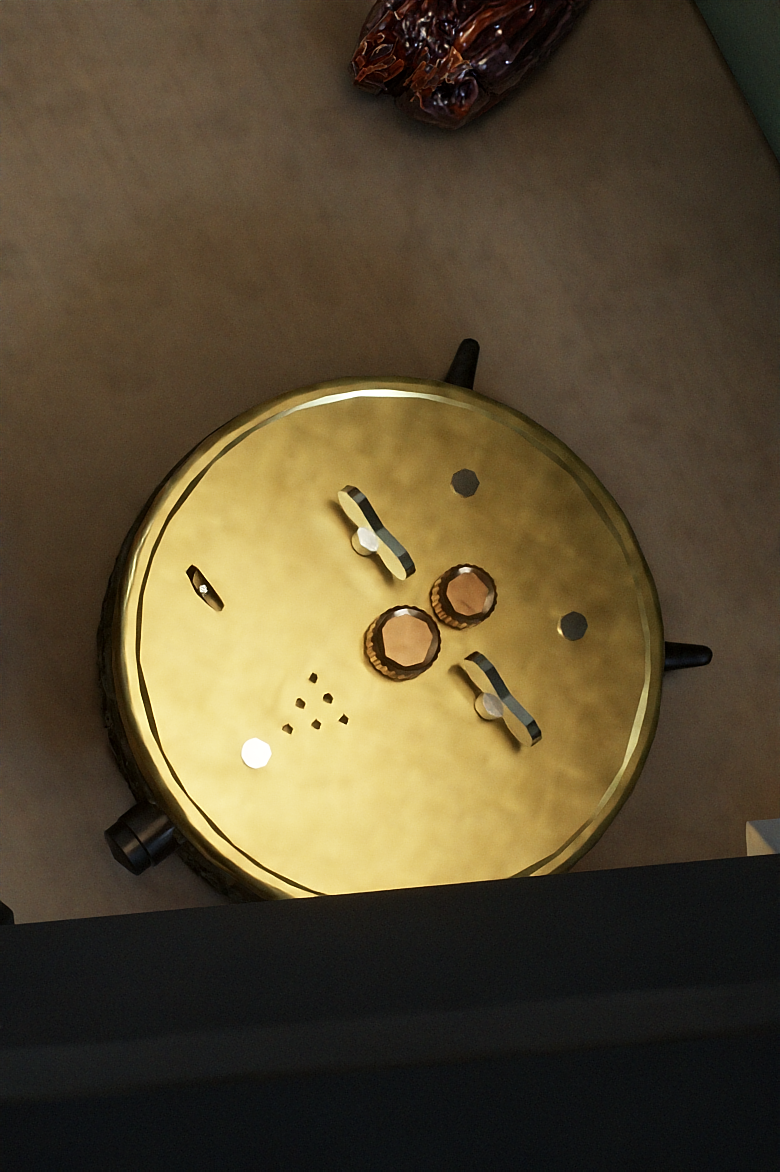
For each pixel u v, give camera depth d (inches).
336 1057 5.36
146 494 13.57
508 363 14.31
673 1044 5.34
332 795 12.42
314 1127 5.08
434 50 13.73
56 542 13.38
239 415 12.71
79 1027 5.50
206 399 13.76
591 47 14.83
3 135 13.71
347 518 12.71
